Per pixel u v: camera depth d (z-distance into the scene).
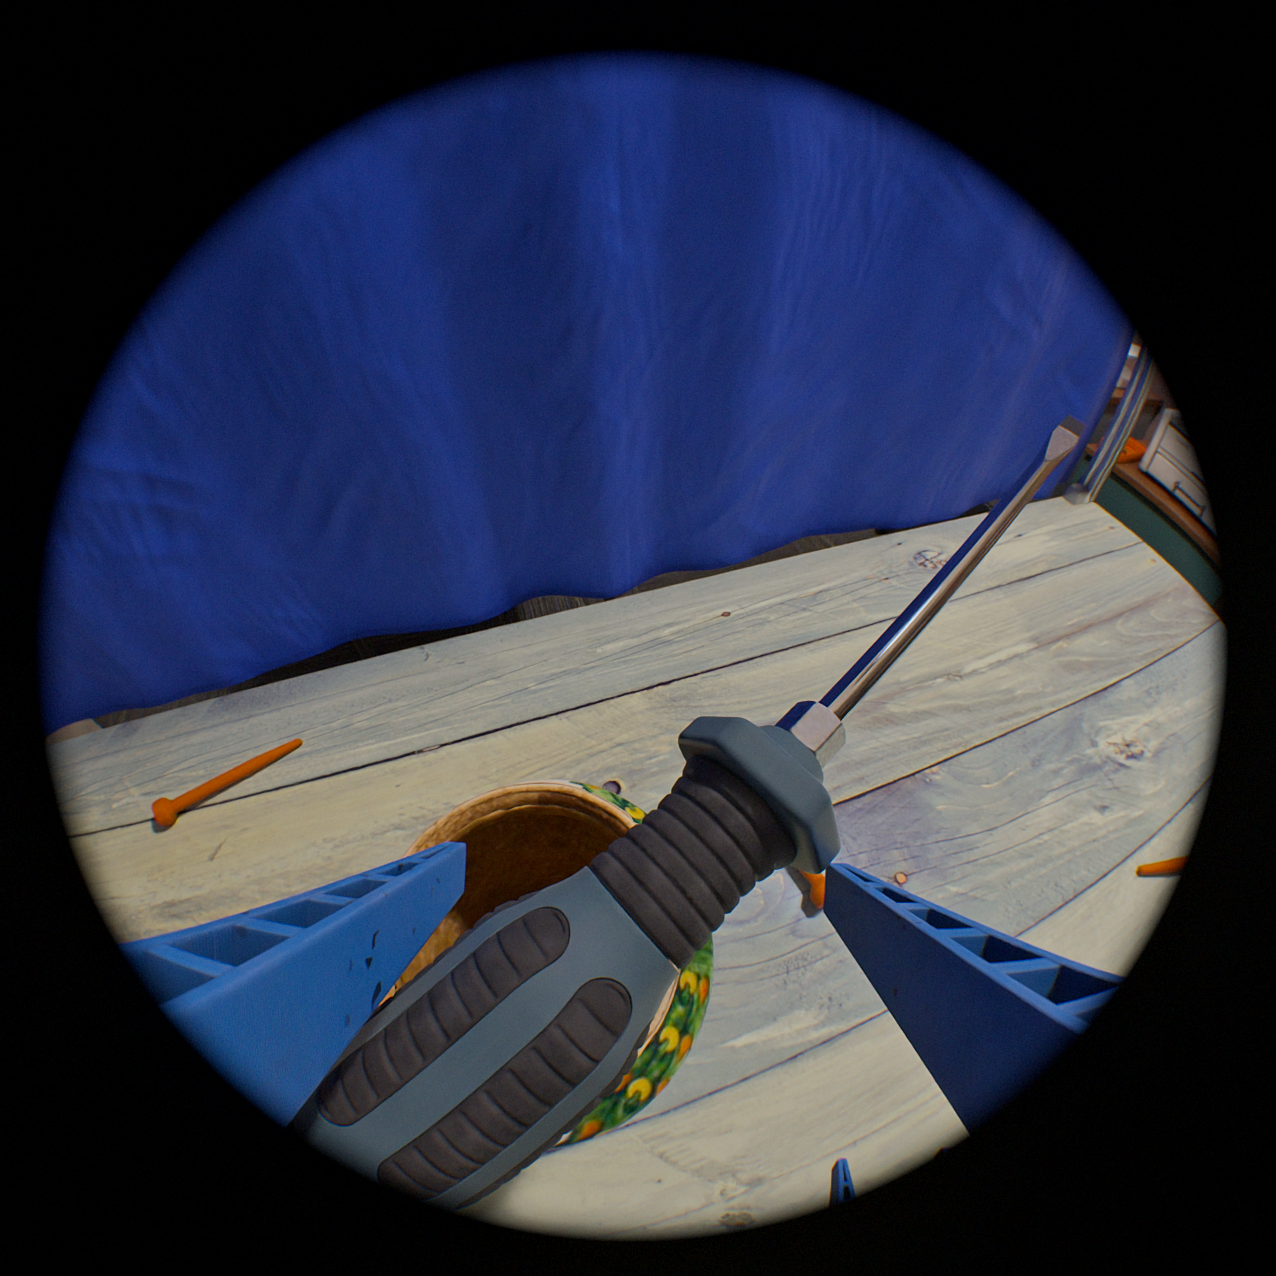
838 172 0.394
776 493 0.642
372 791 0.483
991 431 0.659
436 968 0.072
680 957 0.072
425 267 0.367
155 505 0.412
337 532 0.504
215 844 0.442
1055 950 0.370
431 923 0.077
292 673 1.550
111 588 0.436
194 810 0.465
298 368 0.380
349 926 0.053
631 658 0.589
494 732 0.526
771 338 0.482
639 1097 0.154
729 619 0.628
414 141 0.303
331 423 0.419
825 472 0.659
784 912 0.407
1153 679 0.552
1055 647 0.590
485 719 0.537
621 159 0.343
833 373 0.552
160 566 0.446
